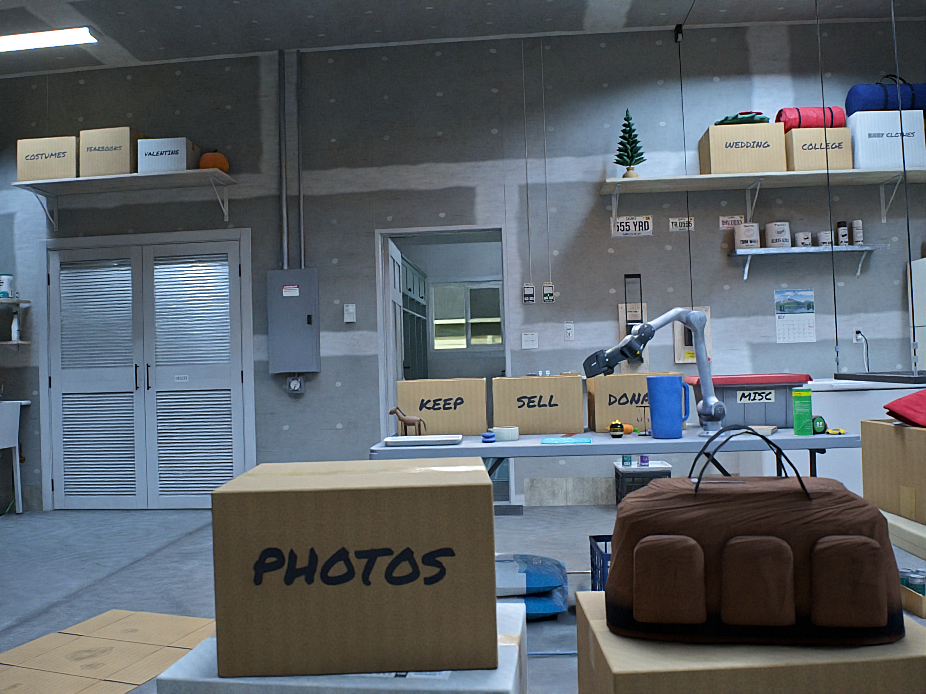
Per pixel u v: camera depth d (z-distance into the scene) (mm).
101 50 5631
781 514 982
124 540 4808
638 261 5605
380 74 5798
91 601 3514
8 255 6001
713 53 5602
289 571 977
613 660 946
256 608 976
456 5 5162
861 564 936
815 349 5486
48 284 5952
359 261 5770
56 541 4804
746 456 5173
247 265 5822
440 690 930
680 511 1012
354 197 5787
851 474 4762
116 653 2837
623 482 5208
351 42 5708
